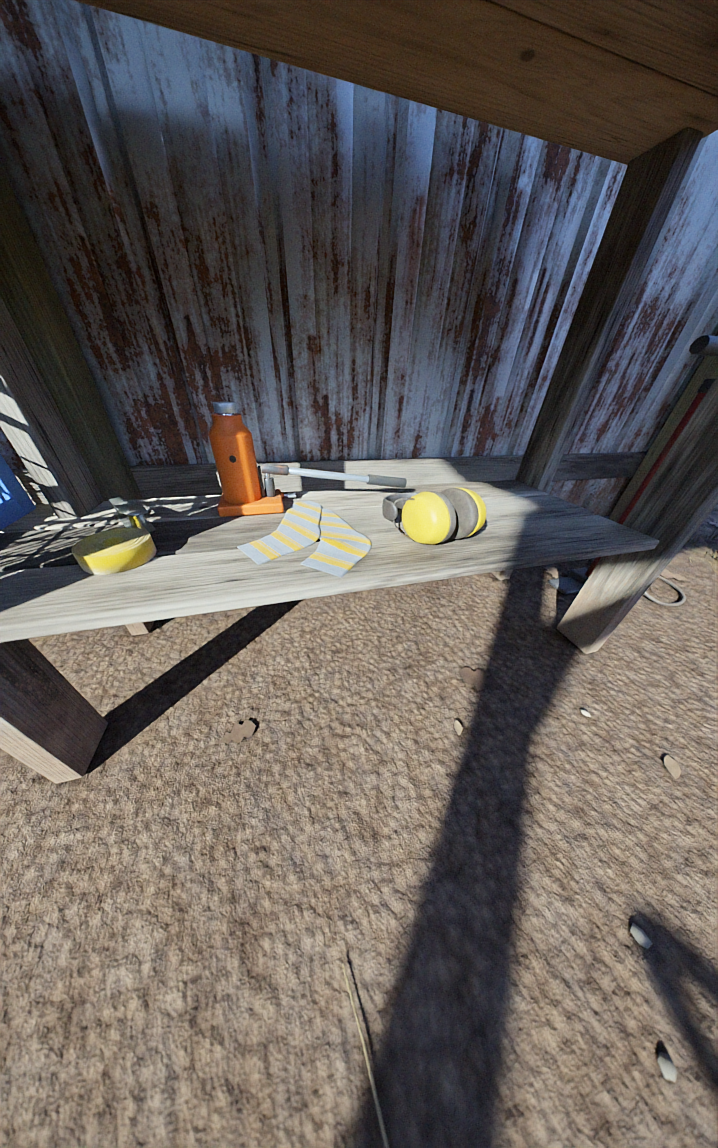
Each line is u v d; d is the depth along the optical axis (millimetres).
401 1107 243
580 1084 254
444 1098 247
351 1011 279
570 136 441
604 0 286
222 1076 252
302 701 546
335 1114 240
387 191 525
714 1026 280
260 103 440
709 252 712
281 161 465
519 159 534
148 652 630
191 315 538
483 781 446
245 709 530
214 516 524
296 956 305
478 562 416
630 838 396
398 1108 243
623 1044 270
